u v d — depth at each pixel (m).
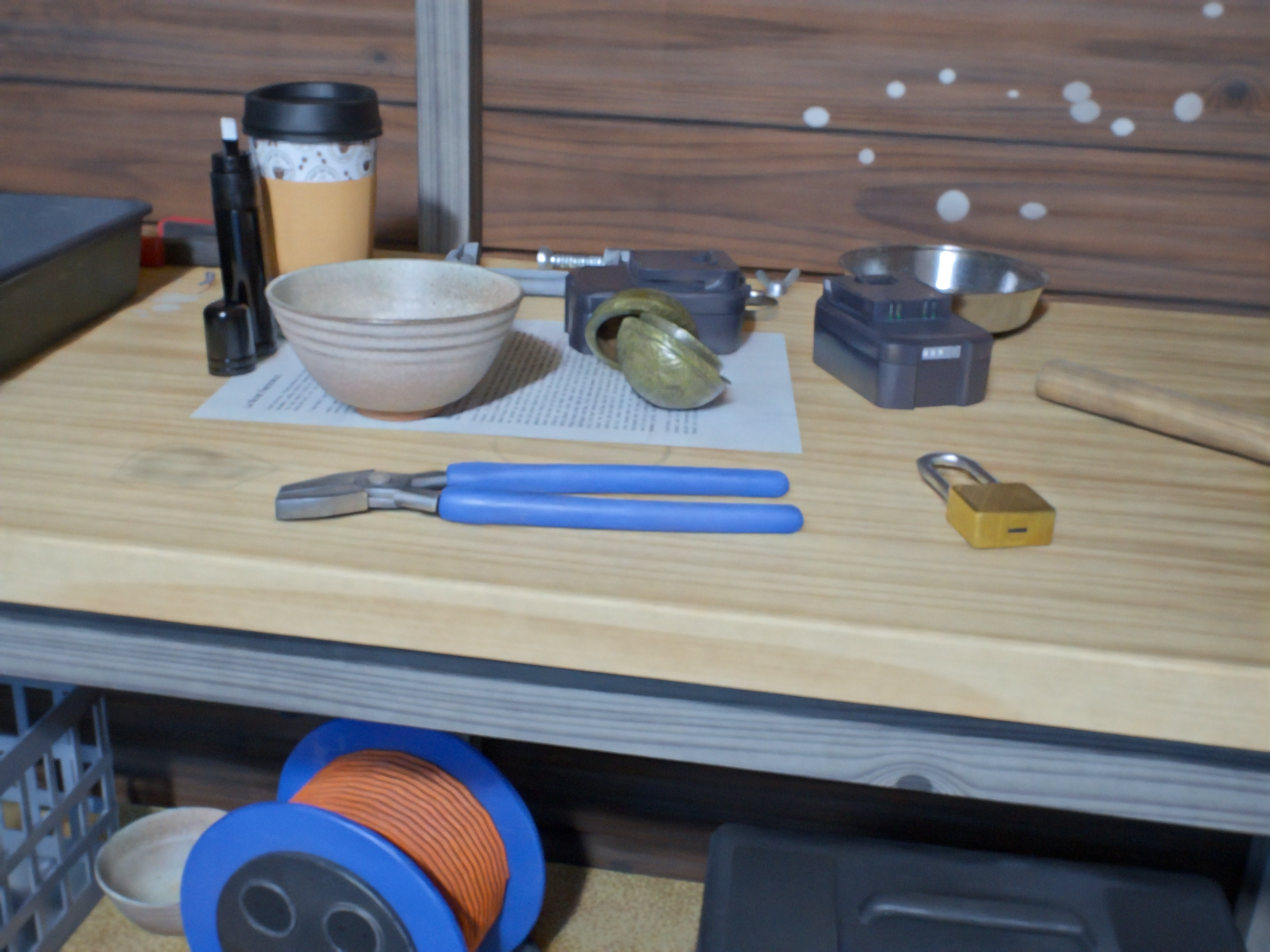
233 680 0.690
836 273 1.161
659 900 1.293
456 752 1.061
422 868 0.988
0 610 0.698
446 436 0.752
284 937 0.993
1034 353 0.951
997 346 0.963
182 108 1.202
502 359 0.886
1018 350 0.956
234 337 0.822
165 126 1.210
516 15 1.127
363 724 1.083
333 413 0.777
